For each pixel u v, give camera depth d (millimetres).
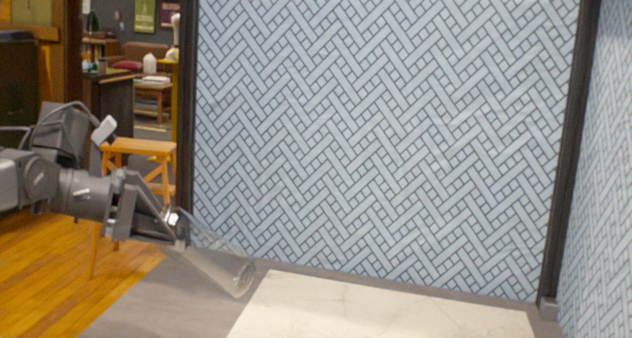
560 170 1264
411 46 1313
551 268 1315
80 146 781
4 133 3430
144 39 8437
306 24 1348
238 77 1403
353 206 1409
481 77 1296
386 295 1337
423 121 1339
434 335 1177
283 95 1390
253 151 1430
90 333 1058
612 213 1012
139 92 6930
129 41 8484
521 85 1283
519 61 1274
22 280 2794
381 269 1425
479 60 1290
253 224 1467
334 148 1391
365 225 1412
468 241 1371
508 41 1271
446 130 1333
